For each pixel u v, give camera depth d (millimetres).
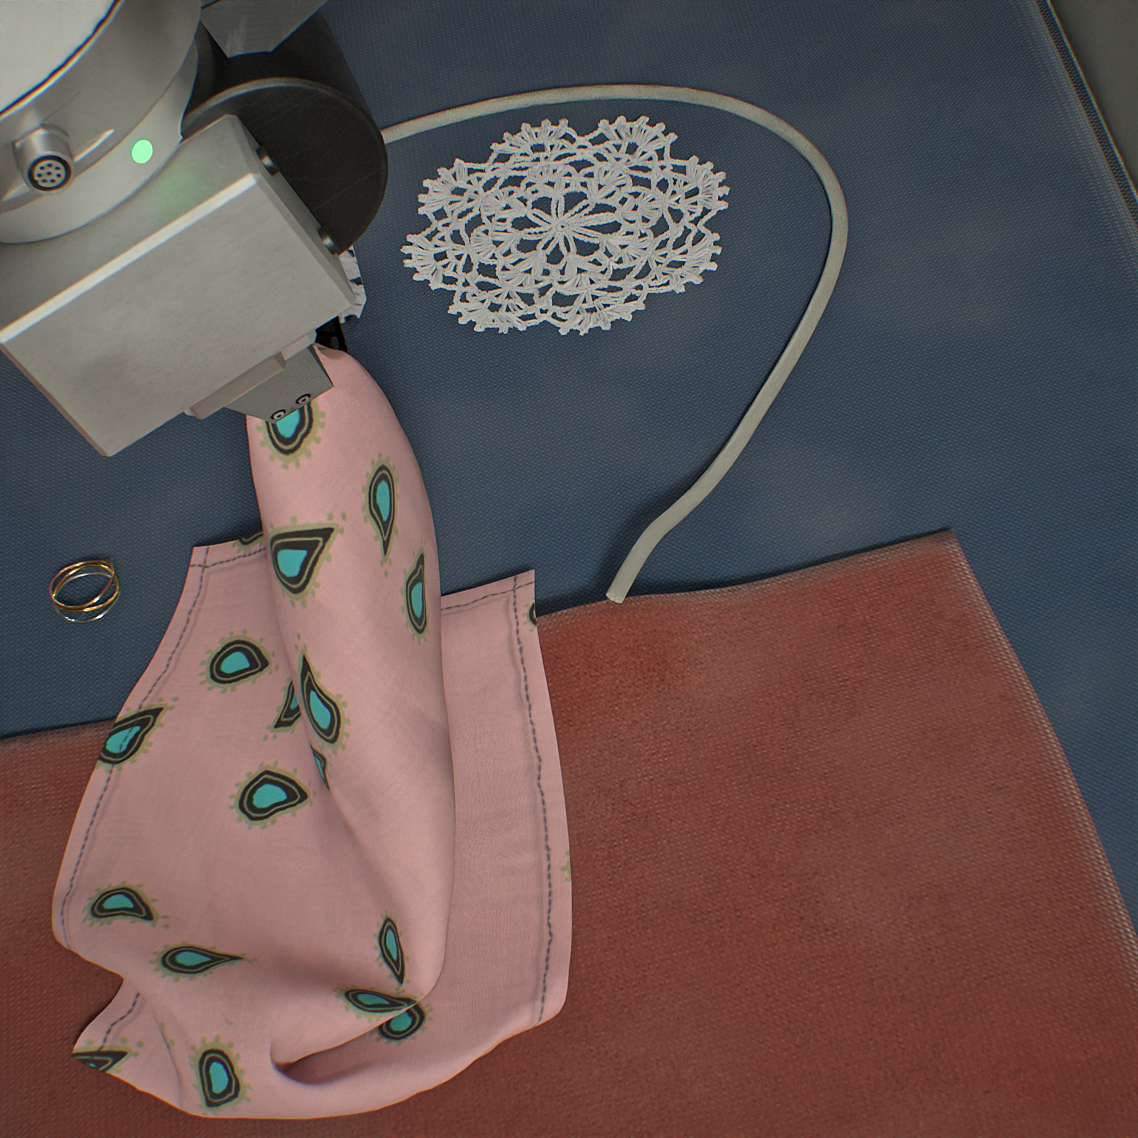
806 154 830
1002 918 630
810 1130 602
